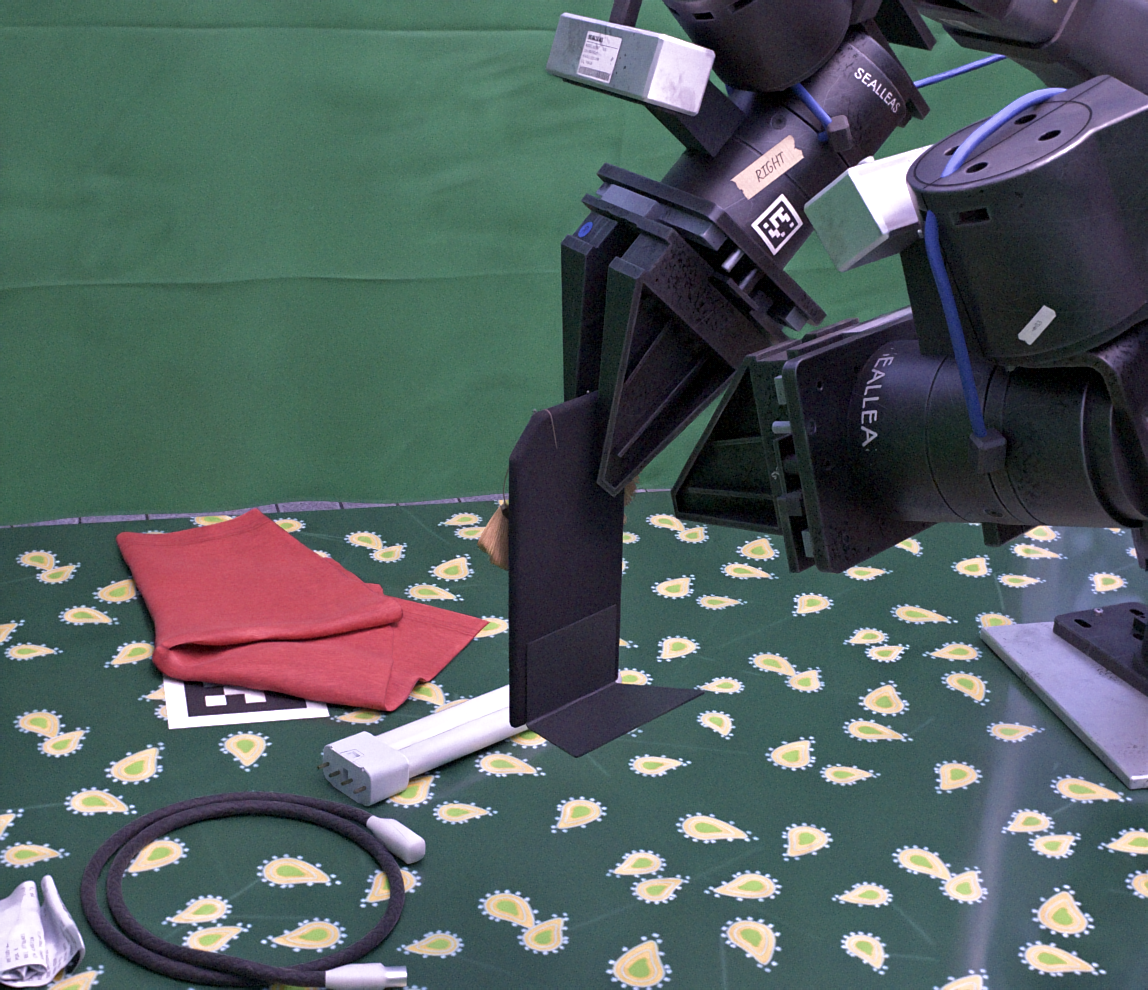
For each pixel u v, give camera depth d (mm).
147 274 1330
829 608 1308
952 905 986
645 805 1061
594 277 774
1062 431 571
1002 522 615
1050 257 542
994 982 928
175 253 1328
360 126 1327
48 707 1129
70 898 954
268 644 1185
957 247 552
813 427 621
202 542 1351
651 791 1075
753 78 732
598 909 967
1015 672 1228
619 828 1038
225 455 1394
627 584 1327
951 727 1161
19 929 906
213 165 1312
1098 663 1230
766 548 1397
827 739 1140
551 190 1385
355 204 1348
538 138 1367
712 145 753
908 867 1017
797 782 1092
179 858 991
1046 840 1049
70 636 1214
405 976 894
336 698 1140
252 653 1169
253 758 1087
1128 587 1365
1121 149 540
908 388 617
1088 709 1172
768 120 752
